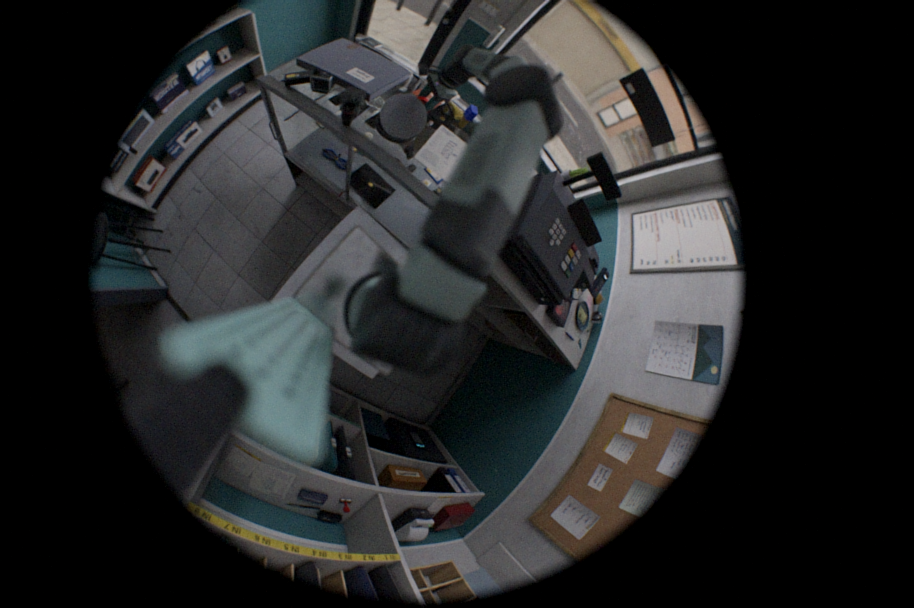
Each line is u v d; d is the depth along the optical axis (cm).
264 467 36.2
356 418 105.3
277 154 114.3
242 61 56.2
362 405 125.2
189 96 44.0
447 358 21.9
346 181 74.2
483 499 69.1
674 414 27.0
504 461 82.0
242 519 19.1
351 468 59.6
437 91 40.9
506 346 149.1
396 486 70.5
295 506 36.4
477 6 52.5
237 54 52.5
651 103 41.2
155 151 50.7
